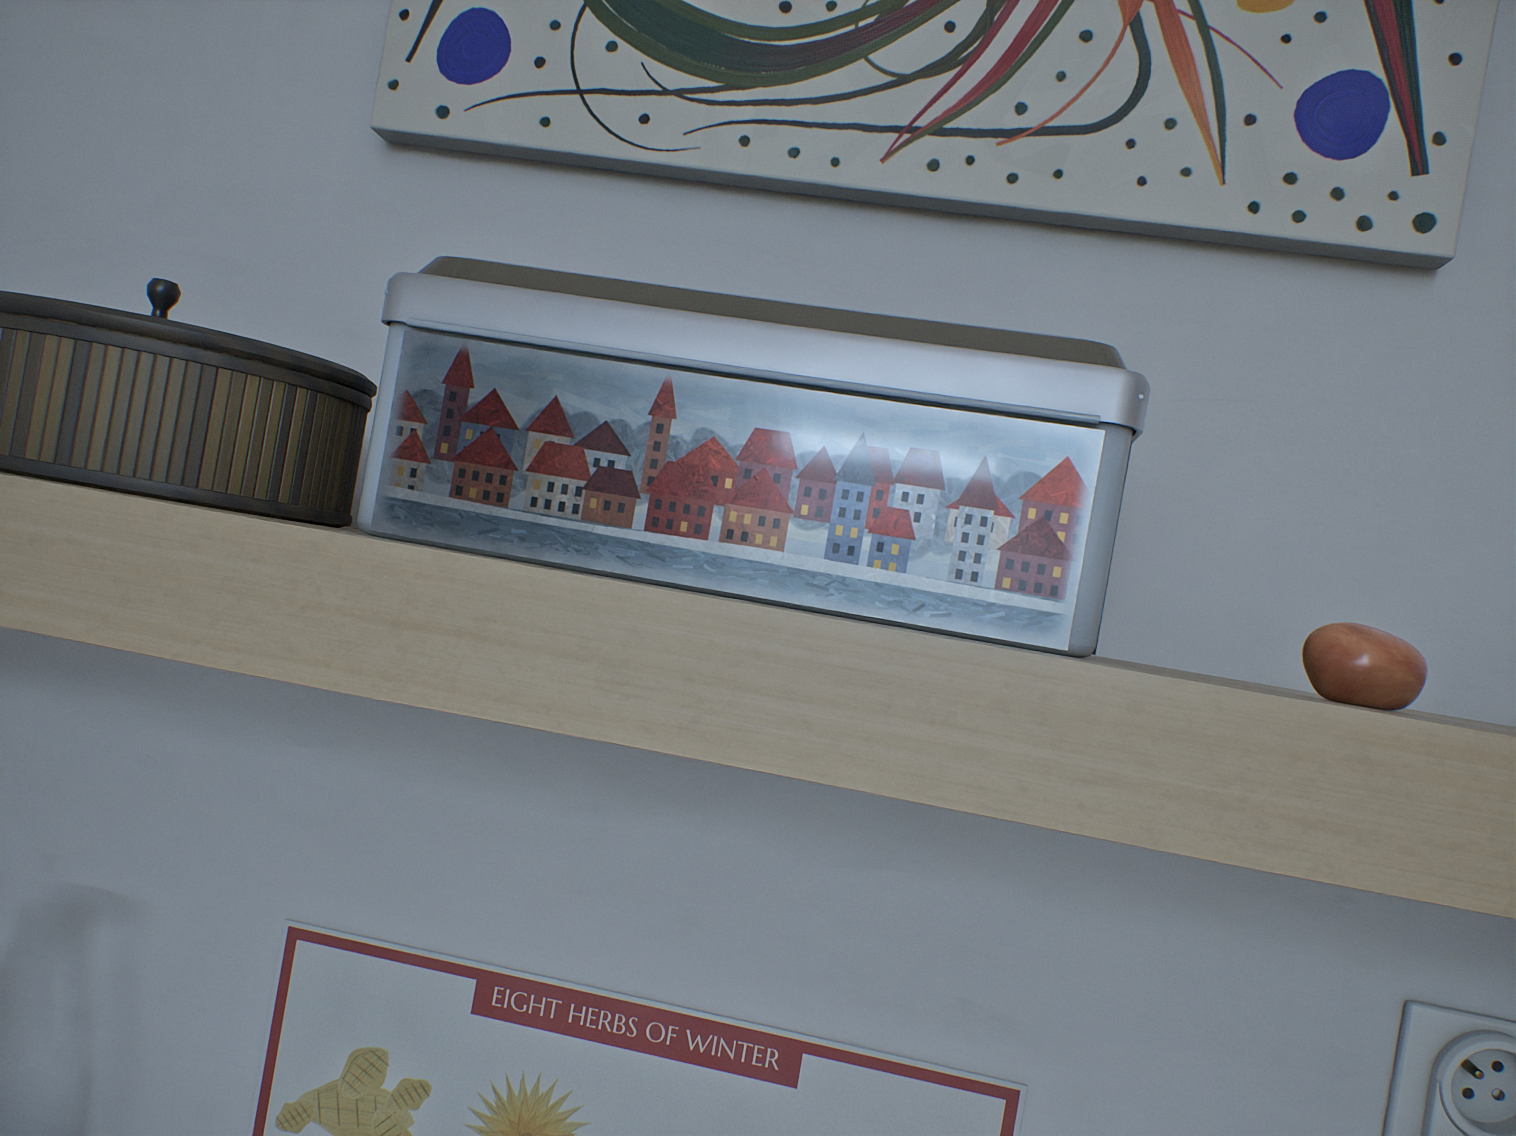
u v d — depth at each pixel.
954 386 0.392
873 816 0.601
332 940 0.636
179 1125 0.647
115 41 0.676
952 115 0.585
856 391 0.396
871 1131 0.593
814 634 0.347
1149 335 0.591
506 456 0.419
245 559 0.373
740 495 0.405
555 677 0.358
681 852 0.614
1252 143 0.565
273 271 0.657
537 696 0.358
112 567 0.379
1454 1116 0.542
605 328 0.412
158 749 0.657
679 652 0.353
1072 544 0.387
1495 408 0.567
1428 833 0.322
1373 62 0.558
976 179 0.582
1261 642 0.578
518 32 0.618
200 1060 0.647
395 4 0.628
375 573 0.367
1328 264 0.580
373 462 0.427
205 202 0.665
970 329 0.403
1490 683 0.563
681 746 0.352
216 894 0.649
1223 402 0.585
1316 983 0.569
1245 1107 0.571
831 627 0.347
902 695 0.343
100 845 0.660
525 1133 0.617
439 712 0.635
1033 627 0.388
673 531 0.408
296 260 0.656
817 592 0.399
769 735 0.348
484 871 0.629
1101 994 0.583
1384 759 0.324
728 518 0.405
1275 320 0.583
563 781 0.624
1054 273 0.598
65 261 0.675
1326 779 0.326
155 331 0.436
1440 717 0.452
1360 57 0.559
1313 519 0.577
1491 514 0.566
